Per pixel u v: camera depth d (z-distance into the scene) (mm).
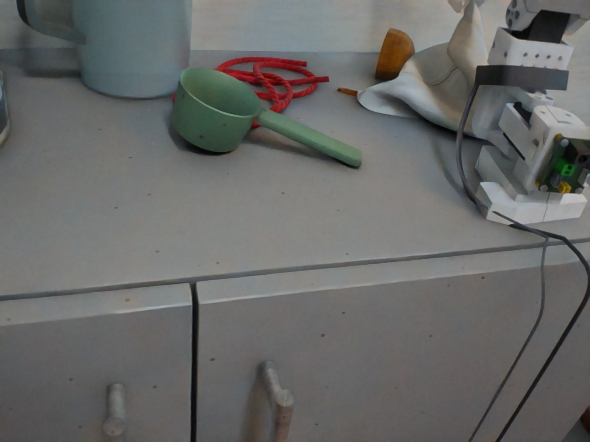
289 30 644
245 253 328
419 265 340
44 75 512
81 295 288
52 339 281
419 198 402
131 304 287
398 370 385
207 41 626
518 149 393
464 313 364
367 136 479
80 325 280
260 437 391
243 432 381
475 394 438
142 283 300
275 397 300
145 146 422
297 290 309
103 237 327
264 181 399
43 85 493
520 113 401
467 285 346
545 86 396
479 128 441
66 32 443
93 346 292
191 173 397
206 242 333
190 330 304
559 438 553
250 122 407
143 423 345
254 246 335
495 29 716
